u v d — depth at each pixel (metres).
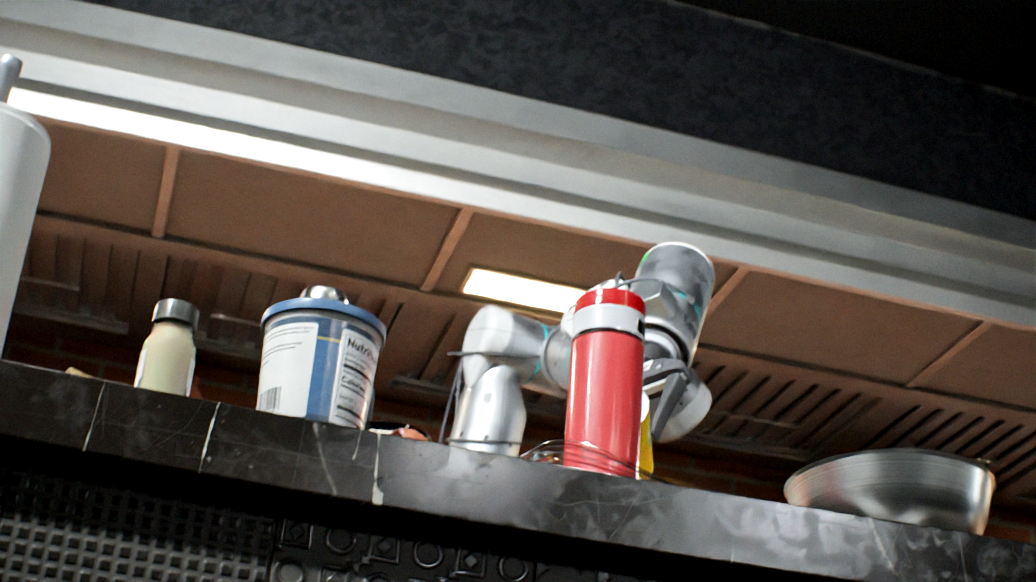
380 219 3.063
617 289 1.422
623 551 1.209
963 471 1.382
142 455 1.120
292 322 1.240
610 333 1.399
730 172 2.938
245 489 1.148
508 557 1.201
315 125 2.795
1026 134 3.235
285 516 1.163
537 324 2.379
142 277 3.318
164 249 3.202
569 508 1.201
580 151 2.886
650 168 2.918
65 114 2.689
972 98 3.233
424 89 2.823
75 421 1.116
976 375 3.488
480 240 3.109
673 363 1.785
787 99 3.073
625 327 1.406
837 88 3.127
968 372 3.477
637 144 2.905
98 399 1.128
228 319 3.430
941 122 3.173
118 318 3.532
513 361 2.342
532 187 2.878
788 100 3.073
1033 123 3.257
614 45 3.005
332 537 1.167
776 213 3.007
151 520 1.130
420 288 3.287
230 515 1.150
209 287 3.401
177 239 3.181
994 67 3.464
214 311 3.466
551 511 1.196
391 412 3.777
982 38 3.376
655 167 2.917
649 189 2.946
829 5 3.325
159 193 3.016
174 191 3.019
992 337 3.322
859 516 1.273
